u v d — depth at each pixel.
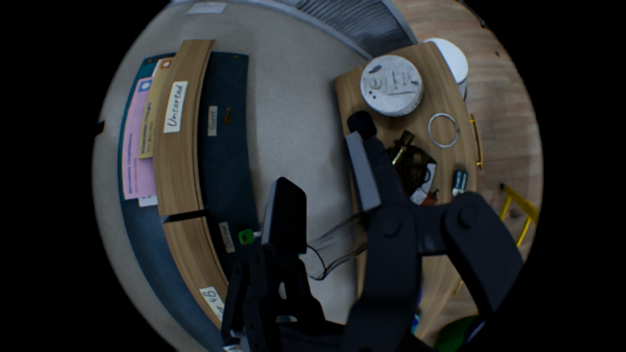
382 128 0.316
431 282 0.234
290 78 0.318
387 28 0.498
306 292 0.056
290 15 0.319
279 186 0.079
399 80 0.229
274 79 0.289
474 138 0.590
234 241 0.209
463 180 0.187
